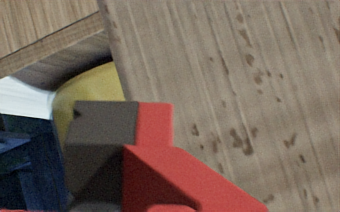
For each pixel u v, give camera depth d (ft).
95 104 0.397
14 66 2.760
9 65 2.770
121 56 0.590
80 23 2.657
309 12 0.531
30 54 2.734
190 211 0.301
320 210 0.516
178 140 0.564
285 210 0.526
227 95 0.551
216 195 0.313
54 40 2.696
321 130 0.520
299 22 0.533
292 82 0.532
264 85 0.540
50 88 3.064
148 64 0.579
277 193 0.530
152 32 0.580
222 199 0.310
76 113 0.390
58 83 3.033
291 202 0.525
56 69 2.867
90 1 2.648
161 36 0.577
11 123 16.736
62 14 2.692
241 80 0.548
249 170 0.540
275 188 0.531
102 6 0.602
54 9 2.708
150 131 0.371
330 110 0.519
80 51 2.756
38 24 2.731
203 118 0.557
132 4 0.589
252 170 0.539
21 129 17.398
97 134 0.367
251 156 0.540
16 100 3.084
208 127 0.555
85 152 0.361
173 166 0.338
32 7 2.748
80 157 0.362
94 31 2.632
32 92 3.046
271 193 0.531
